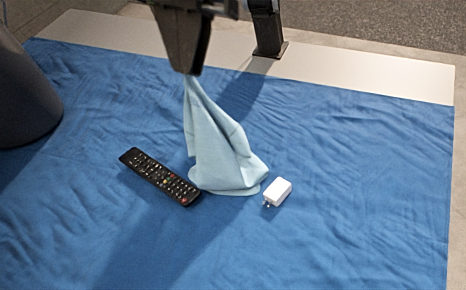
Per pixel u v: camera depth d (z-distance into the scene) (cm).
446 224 49.1
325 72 69.3
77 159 56.1
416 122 61.0
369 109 62.9
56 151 57.1
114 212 50.3
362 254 46.5
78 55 72.5
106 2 219.5
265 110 62.8
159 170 51.8
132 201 51.4
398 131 59.7
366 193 52.2
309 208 50.7
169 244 47.4
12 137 54.5
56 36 76.8
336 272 45.1
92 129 60.0
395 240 47.7
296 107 63.2
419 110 62.7
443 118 61.5
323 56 72.4
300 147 57.6
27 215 50.1
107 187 52.9
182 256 46.4
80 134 59.4
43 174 54.4
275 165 55.4
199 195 50.0
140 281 44.4
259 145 57.9
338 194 52.1
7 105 50.2
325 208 50.7
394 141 58.4
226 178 47.7
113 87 66.5
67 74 68.8
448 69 69.9
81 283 44.2
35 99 53.9
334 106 63.4
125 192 52.4
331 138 58.8
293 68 70.1
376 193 52.2
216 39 76.1
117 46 74.6
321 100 64.3
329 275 44.8
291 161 55.9
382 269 45.3
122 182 53.5
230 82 67.3
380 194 52.1
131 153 54.0
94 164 55.5
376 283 44.2
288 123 60.8
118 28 78.6
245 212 50.3
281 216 49.9
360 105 63.5
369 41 209.9
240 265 45.6
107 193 52.3
